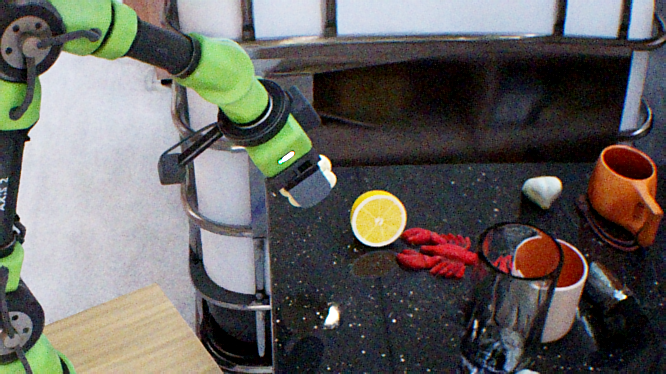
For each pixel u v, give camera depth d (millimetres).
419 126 1482
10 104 616
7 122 624
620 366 748
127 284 2439
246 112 746
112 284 2448
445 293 862
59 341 1106
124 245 2570
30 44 580
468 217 946
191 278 1934
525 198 957
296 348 838
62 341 1105
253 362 2010
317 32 1417
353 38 1387
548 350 781
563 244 779
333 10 1361
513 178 988
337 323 855
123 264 2506
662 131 2048
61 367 817
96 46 626
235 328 1956
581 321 801
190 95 1619
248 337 1969
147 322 1109
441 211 961
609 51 1315
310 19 1401
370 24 1393
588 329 791
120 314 1127
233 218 1731
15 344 728
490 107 1435
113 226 2646
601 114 1406
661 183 942
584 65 1344
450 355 799
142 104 3173
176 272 2447
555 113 1422
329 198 1007
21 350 740
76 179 2864
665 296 802
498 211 946
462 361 791
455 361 793
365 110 1473
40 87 633
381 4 1365
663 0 1880
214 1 1412
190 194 1819
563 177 977
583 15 1311
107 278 2470
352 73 1425
